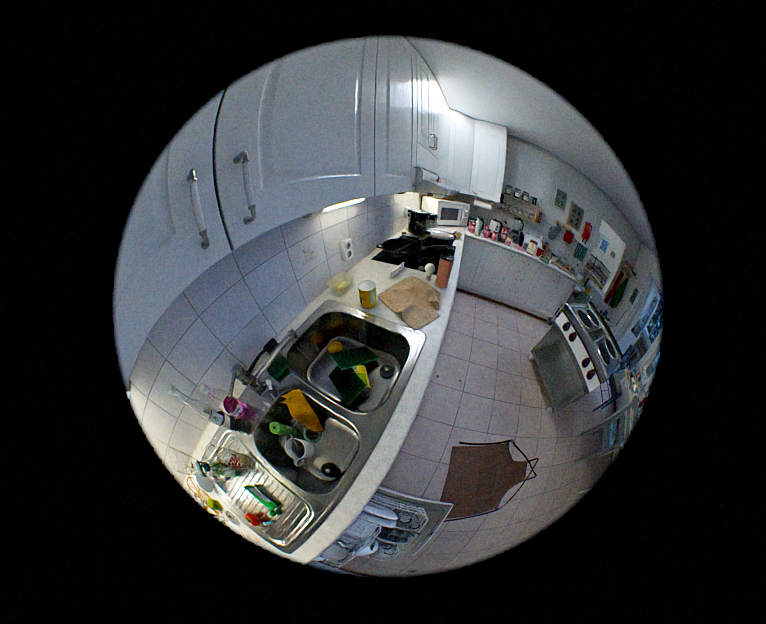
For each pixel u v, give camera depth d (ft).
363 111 0.621
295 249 1.903
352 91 0.392
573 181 2.250
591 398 2.317
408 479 2.365
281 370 1.561
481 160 3.874
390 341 2.288
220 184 0.272
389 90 0.575
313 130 0.479
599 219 2.163
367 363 2.378
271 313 1.837
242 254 1.223
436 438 3.182
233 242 0.464
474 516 1.056
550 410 2.820
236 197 0.378
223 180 0.274
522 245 5.333
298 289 2.194
